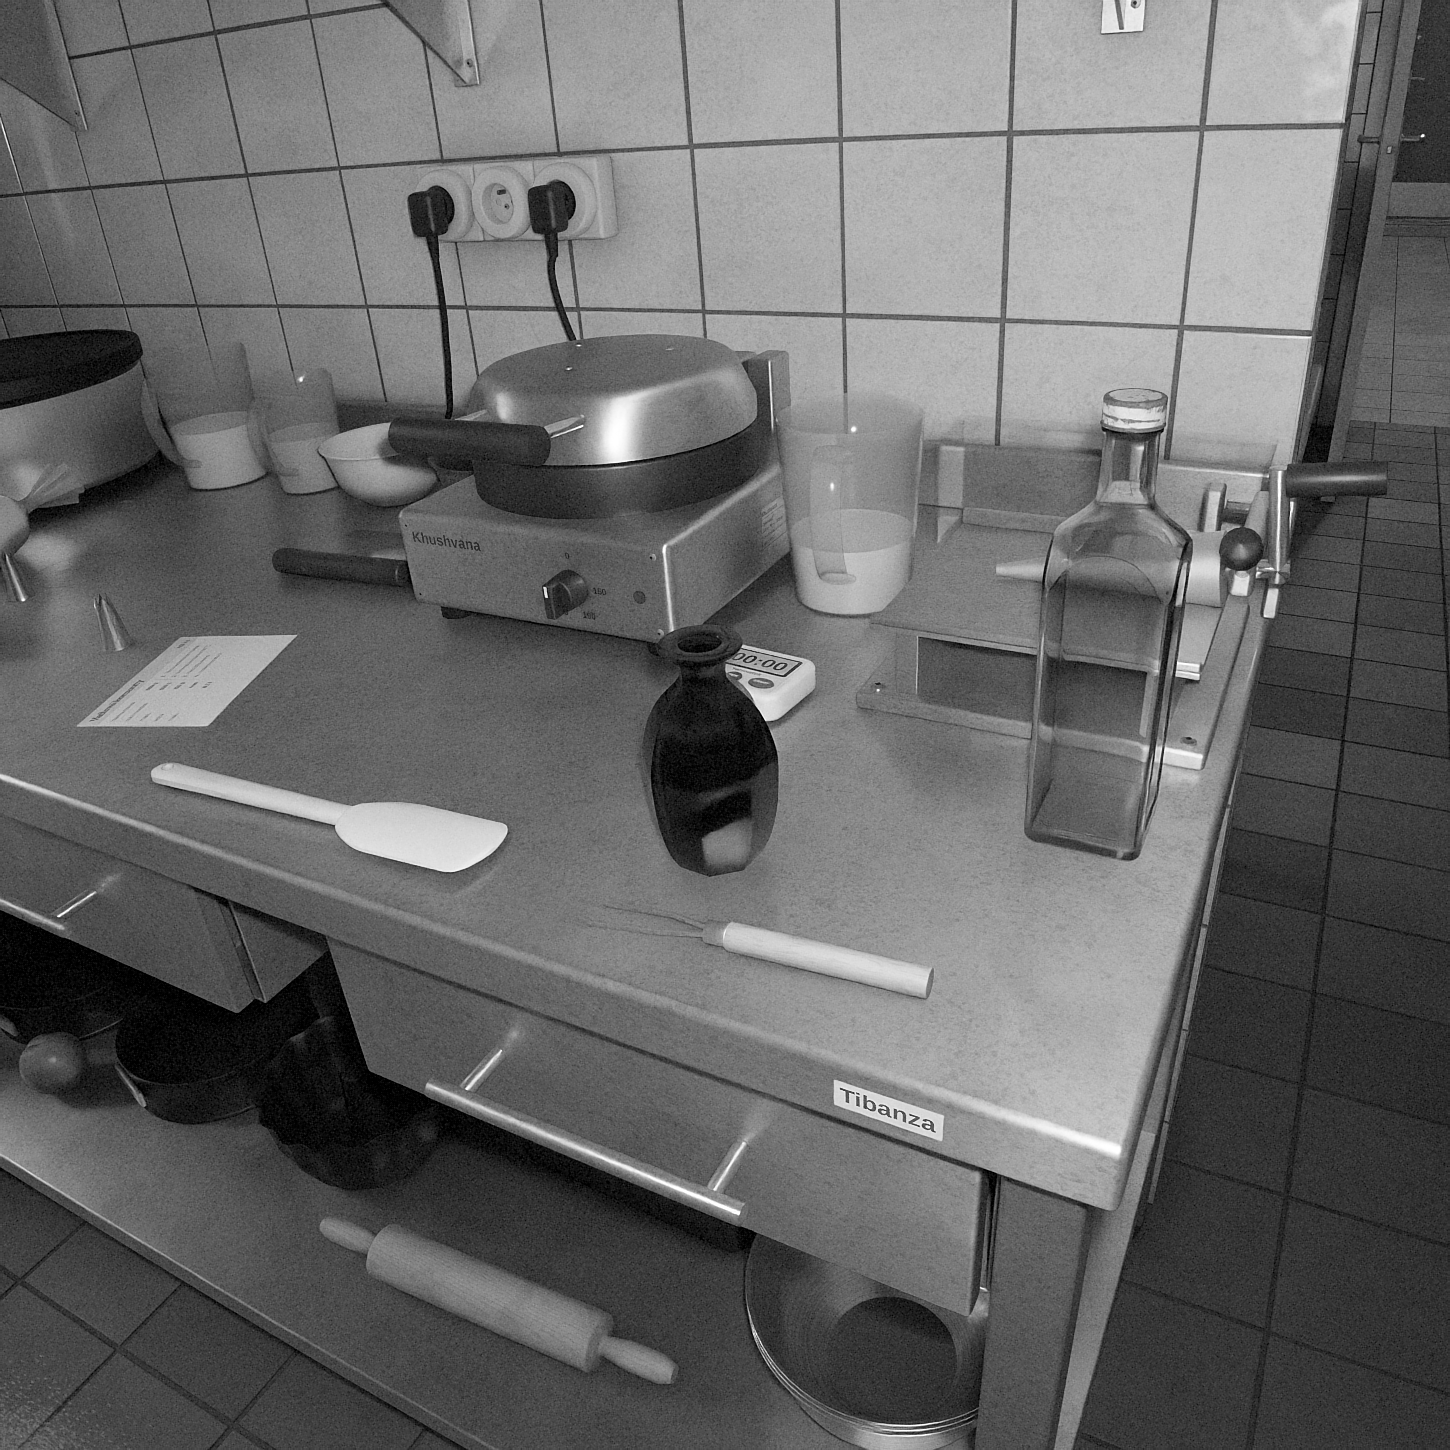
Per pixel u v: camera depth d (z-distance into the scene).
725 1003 0.528
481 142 1.149
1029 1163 0.467
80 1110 1.398
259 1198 1.268
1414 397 4.424
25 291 1.602
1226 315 0.907
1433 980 1.701
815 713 0.758
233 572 1.069
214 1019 1.523
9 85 1.425
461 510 0.877
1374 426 4.127
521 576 0.859
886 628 0.722
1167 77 0.848
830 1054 0.498
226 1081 1.351
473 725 0.776
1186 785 0.655
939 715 0.732
